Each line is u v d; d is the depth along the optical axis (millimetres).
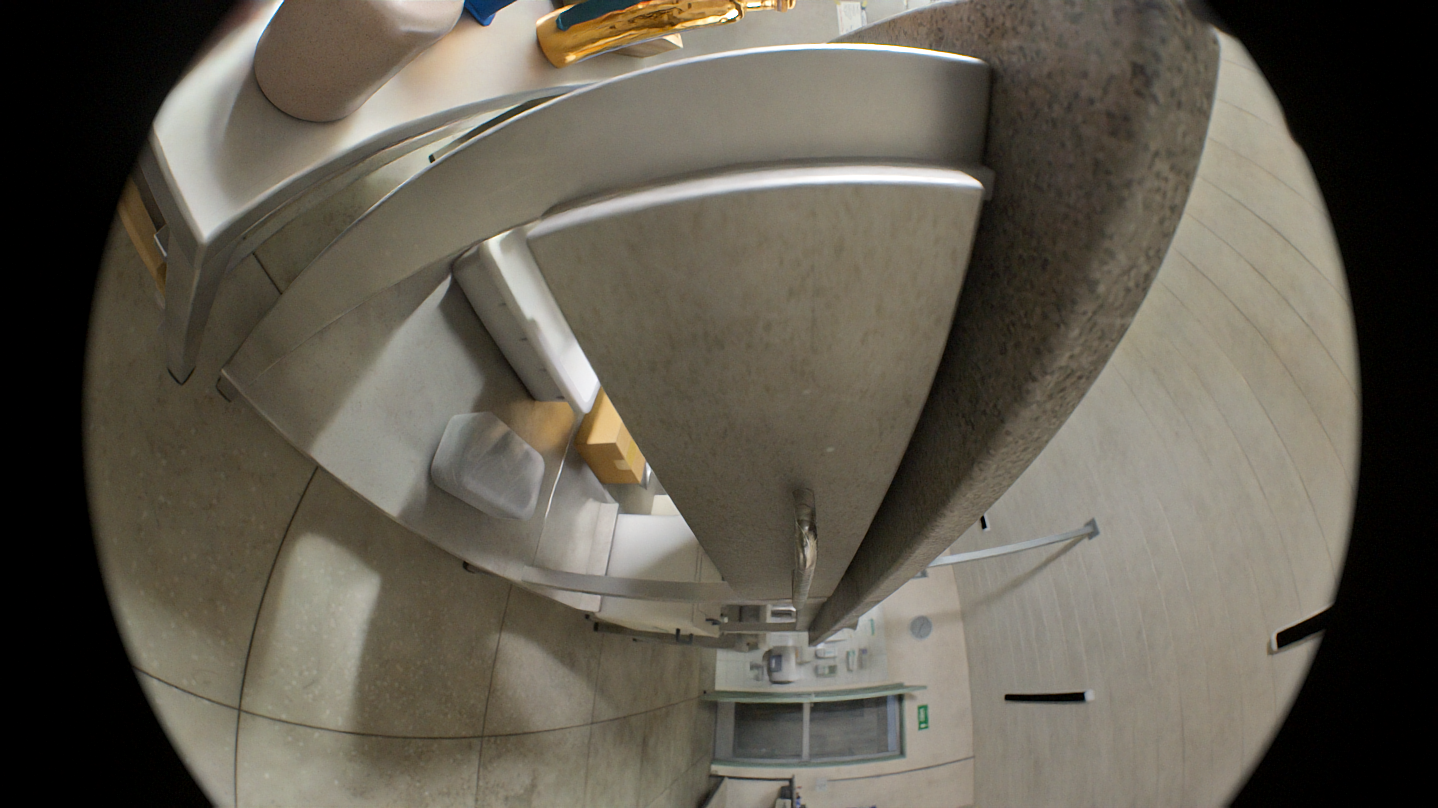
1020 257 75
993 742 1960
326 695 272
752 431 148
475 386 622
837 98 72
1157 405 1004
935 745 2403
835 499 196
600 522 1071
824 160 83
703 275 94
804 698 2496
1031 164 58
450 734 509
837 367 118
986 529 2865
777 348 113
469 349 605
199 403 162
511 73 193
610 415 1033
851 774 2430
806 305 99
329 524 398
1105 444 1427
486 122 547
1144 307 1017
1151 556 963
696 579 931
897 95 68
